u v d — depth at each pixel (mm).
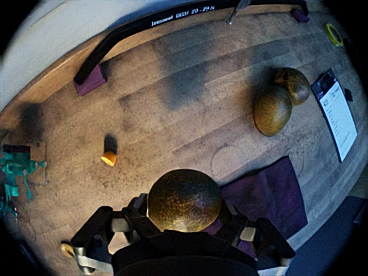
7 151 187
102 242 92
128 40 284
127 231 127
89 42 241
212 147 318
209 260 51
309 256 1262
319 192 335
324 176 339
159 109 314
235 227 108
